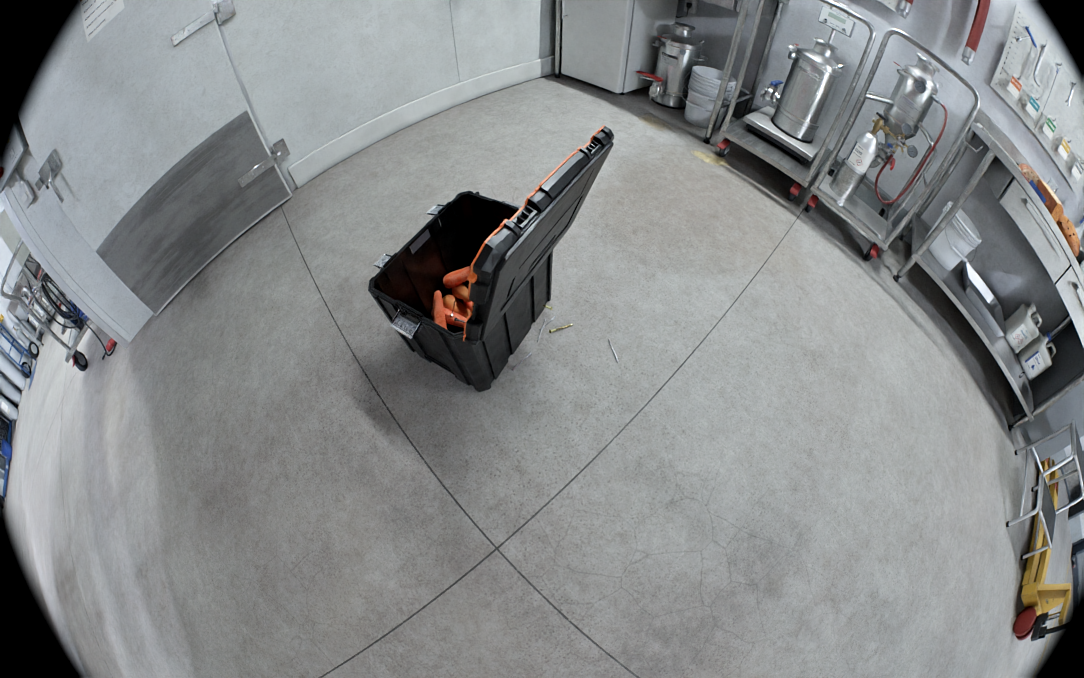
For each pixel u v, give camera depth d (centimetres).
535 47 184.6
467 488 79.9
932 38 56.4
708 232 126.1
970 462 74.2
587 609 65.9
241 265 116.8
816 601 61.7
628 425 88.9
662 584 68.6
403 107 156.8
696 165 150.6
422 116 169.3
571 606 66.3
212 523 65.0
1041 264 56.3
